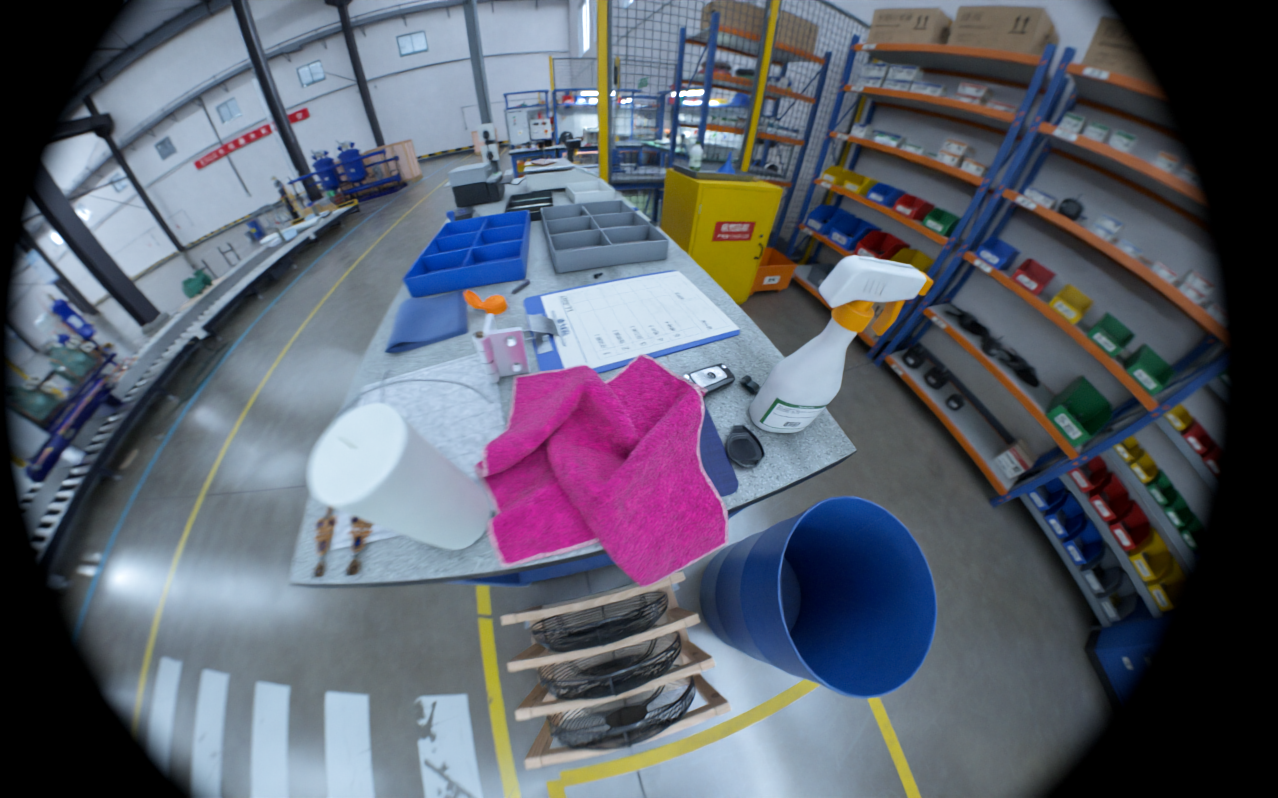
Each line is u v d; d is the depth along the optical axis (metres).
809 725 0.495
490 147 1.222
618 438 0.272
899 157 1.335
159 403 1.190
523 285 0.534
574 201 0.934
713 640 0.732
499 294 0.523
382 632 0.670
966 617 0.594
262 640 0.512
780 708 0.551
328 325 1.923
